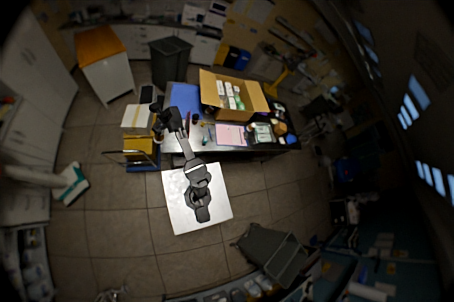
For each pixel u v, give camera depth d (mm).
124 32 1205
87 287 553
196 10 1338
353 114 4921
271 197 2183
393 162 3260
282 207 2216
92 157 1160
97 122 1298
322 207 2765
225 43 2480
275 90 3473
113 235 1019
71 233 721
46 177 486
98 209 1028
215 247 1528
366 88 4050
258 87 1237
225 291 1180
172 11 1448
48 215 560
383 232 1540
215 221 852
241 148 1152
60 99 806
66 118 1020
